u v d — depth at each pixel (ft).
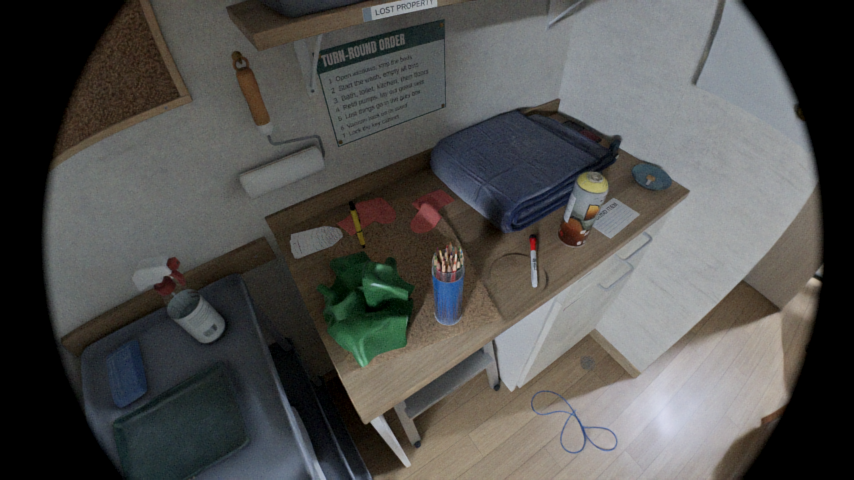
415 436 3.945
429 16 2.236
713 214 2.681
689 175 2.731
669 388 4.299
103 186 1.719
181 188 2.018
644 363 4.170
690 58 2.301
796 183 1.986
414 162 2.960
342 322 1.871
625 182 2.861
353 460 3.564
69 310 1.960
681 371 4.438
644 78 2.693
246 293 2.381
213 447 1.752
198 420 1.851
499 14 2.523
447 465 3.874
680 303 3.345
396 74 2.378
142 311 2.288
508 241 2.464
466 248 2.434
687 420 3.996
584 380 4.470
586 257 2.340
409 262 2.349
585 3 2.802
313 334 3.777
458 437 4.082
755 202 2.330
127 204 1.867
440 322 2.029
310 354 3.993
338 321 1.879
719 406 4.056
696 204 2.783
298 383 3.098
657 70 2.567
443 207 2.730
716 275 2.871
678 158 2.753
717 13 1.964
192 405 1.910
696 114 2.460
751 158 2.231
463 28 2.438
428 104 2.699
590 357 4.679
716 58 1.900
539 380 4.508
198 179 2.051
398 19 2.136
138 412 1.834
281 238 2.568
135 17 1.320
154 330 2.275
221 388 1.985
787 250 4.458
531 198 2.332
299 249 2.457
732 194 2.472
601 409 4.201
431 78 2.560
